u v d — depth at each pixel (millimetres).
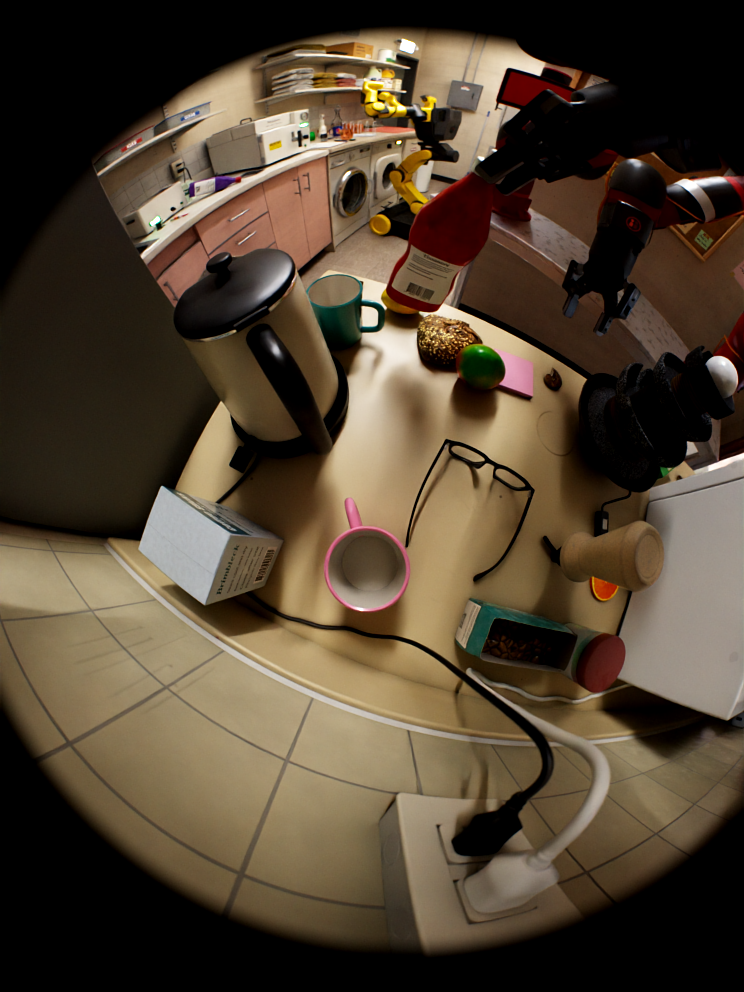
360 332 385
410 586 340
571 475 399
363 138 815
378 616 328
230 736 109
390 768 143
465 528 362
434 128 700
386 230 1617
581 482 399
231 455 344
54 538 125
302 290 190
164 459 314
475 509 369
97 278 85
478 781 144
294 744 133
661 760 138
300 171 747
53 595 77
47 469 111
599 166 215
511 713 101
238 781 76
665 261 563
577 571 291
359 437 370
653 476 344
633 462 334
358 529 253
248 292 151
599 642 255
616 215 168
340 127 751
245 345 173
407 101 900
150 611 175
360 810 91
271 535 305
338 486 354
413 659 321
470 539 360
